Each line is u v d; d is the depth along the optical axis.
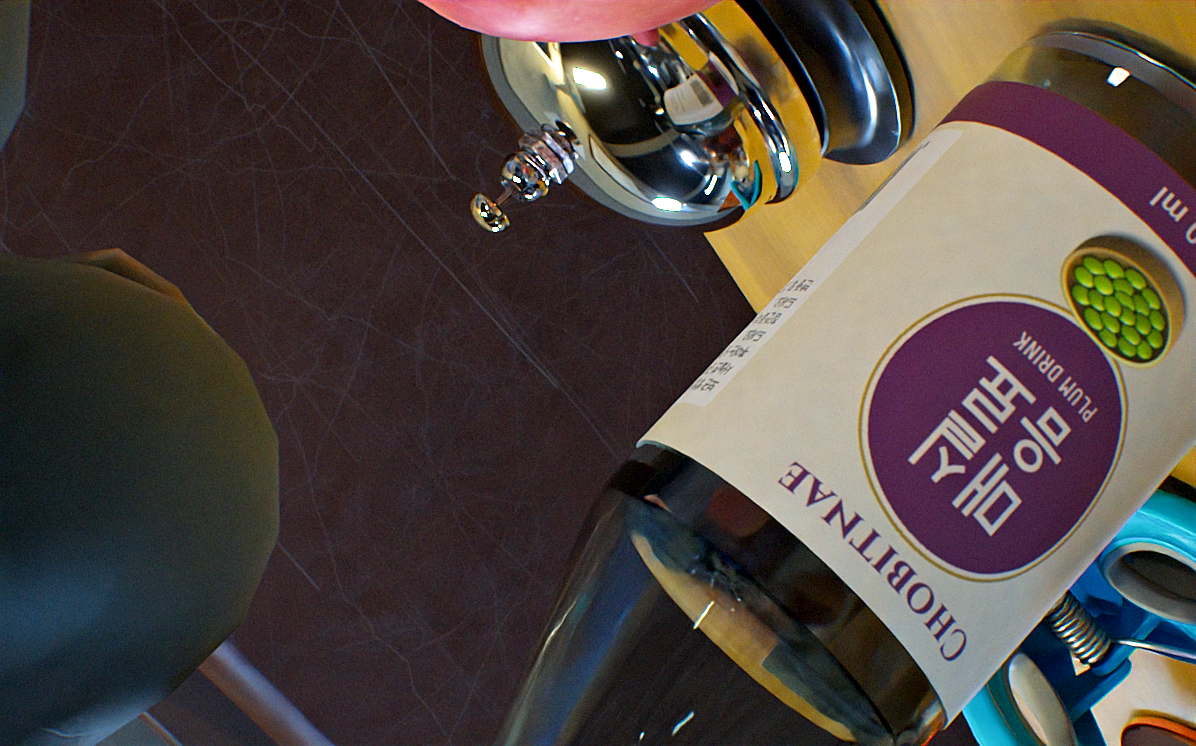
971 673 0.308
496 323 0.930
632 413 0.985
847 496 0.296
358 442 0.911
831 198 0.457
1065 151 0.311
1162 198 0.307
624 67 0.372
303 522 0.909
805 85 0.384
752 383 0.309
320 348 0.887
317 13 0.840
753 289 0.543
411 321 0.907
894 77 0.382
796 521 0.296
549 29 0.251
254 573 0.083
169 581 0.079
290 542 0.908
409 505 0.935
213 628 0.082
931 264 0.308
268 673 0.923
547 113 0.385
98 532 0.077
